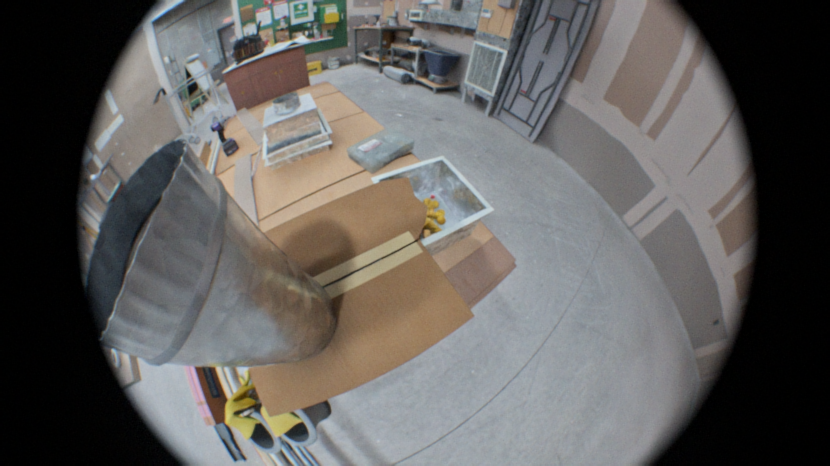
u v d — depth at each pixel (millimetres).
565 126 1564
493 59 1566
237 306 83
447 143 1616
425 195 853
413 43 2290
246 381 285
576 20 759
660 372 459
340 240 368
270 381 199
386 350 267
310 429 231
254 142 1020
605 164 1357
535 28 1108
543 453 388
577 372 656
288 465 192
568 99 1378
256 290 105
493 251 742
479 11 1272
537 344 773
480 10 1245
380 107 1934
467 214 723
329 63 2846
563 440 413
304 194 799
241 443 270
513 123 1915
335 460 378
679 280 776
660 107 611
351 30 2635
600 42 759
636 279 999
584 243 1163
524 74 1508
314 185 833
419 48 2187
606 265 1065
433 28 2098
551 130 1728
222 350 69
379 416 557
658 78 493
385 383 652
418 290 329
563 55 1082
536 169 1579
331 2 1923
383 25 2273
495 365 720
